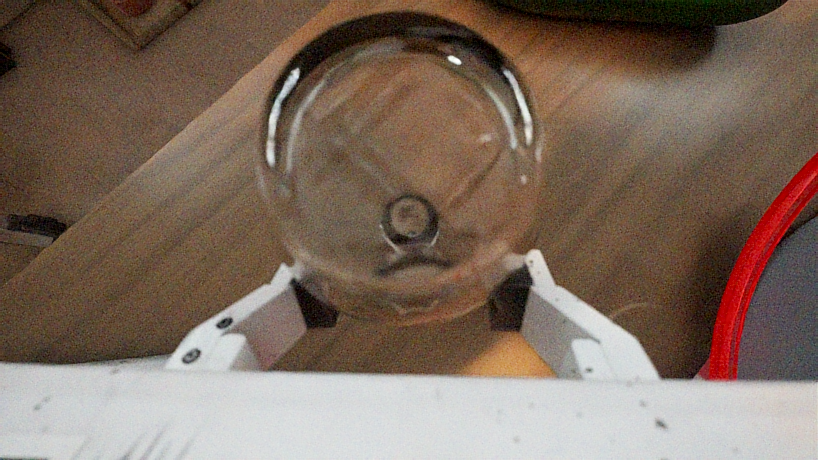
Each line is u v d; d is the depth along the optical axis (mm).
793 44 227
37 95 1063
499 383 53
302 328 94
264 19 1107
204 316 196
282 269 92
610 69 224
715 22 205
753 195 208
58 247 204
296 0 1119
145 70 1076
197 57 1083
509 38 228
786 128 216
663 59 225
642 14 207
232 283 200
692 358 191
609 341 66
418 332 194
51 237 907
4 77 1075
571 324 73
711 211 206
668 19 208
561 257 201
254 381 55
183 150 215
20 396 53
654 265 200
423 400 50
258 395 52
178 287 199
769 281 184
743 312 183
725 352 173
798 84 221
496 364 191
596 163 212
